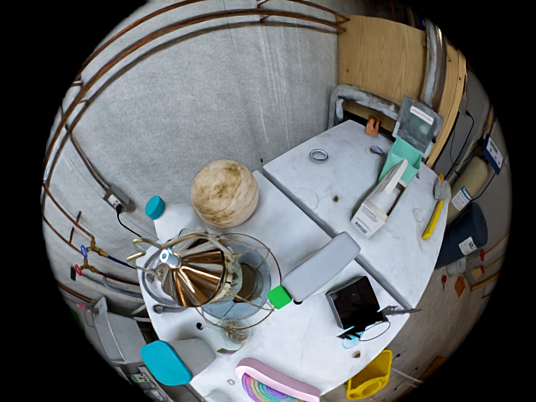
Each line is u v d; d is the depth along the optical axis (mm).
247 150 644
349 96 578
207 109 410
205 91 360
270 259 369
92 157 179
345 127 707
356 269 317
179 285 108
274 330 256
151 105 269
